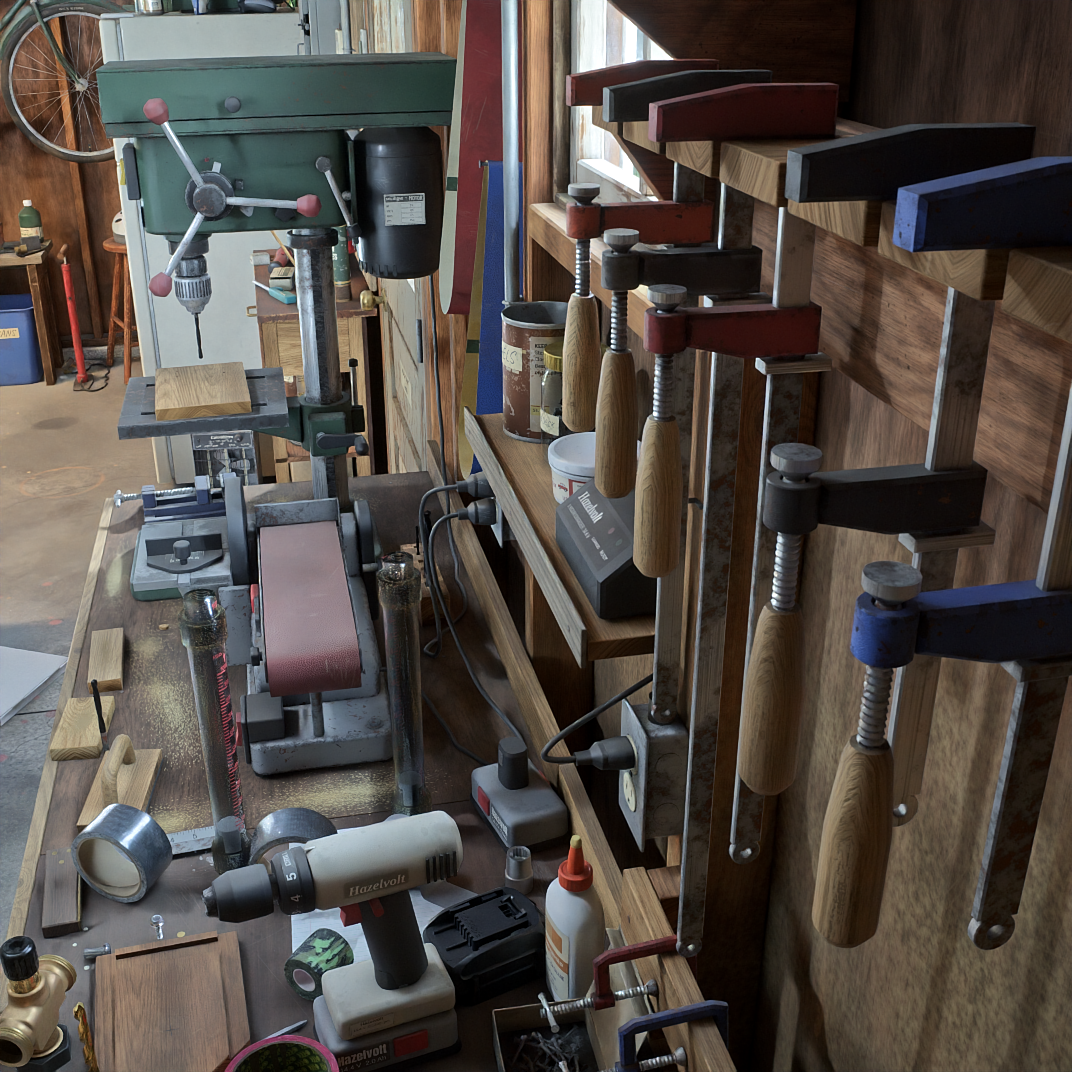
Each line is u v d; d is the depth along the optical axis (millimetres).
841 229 459
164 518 2214
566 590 1094
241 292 4267
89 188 5827
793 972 1077
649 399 1340
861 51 805
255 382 2008
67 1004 1190
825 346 654
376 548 2057
